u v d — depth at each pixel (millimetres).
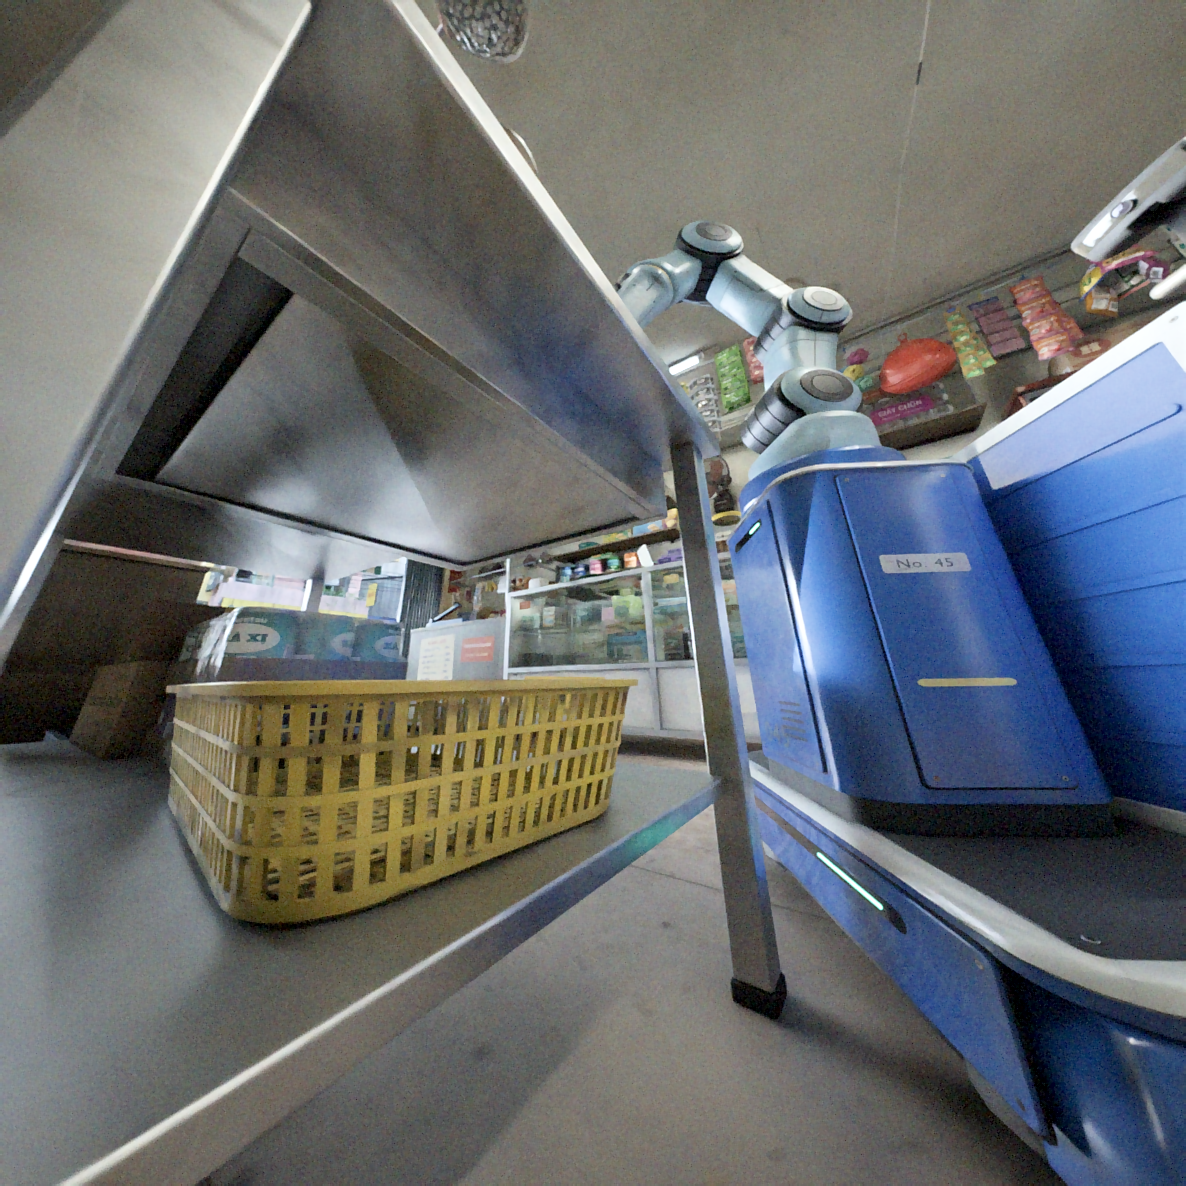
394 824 168
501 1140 228
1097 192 1673
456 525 562
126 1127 83
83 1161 77
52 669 1004
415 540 618
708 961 371
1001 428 419
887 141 1504
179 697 317
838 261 1934
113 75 103
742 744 388
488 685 201
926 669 336
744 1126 233
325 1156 221
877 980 345
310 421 337
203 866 190
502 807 208
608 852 216
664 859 584
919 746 316
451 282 281
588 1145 225
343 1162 219
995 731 317
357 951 136
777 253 1894
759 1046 284
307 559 944
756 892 336
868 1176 209
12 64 1289
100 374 89
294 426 343
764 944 324
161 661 567
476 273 292
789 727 425
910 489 397
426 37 191
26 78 1319
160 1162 81
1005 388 2194
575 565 3473
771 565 453
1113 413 329
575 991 337
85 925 153
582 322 333
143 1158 80
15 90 1345
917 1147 222
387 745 169
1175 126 1474
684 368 2583
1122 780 334
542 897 174
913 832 304
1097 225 623
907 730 323
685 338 2357
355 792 160
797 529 412
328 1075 105
